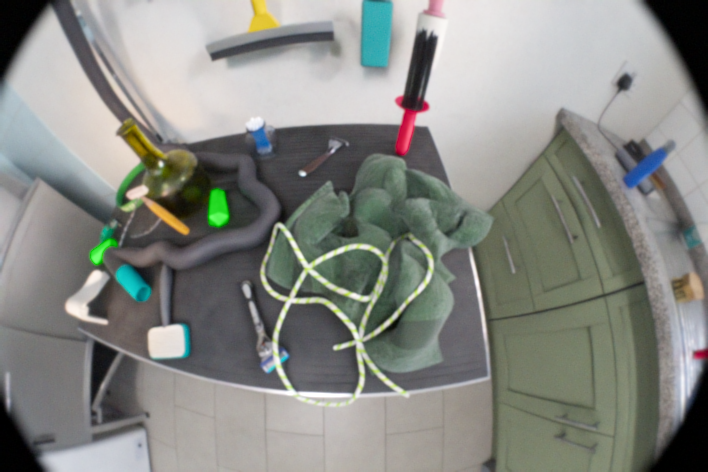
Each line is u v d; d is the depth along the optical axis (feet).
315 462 2.260
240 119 1.561
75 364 1.215
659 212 0.695
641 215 0.672
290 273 0.975
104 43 0.547
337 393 0.779
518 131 1.571
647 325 0.548
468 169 2.157
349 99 1.469
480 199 2.691
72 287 1.477
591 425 0.687
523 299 2.099
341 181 1.263
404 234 0.990
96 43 0.489
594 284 1.128
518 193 2.197
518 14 0.665
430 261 0.805
